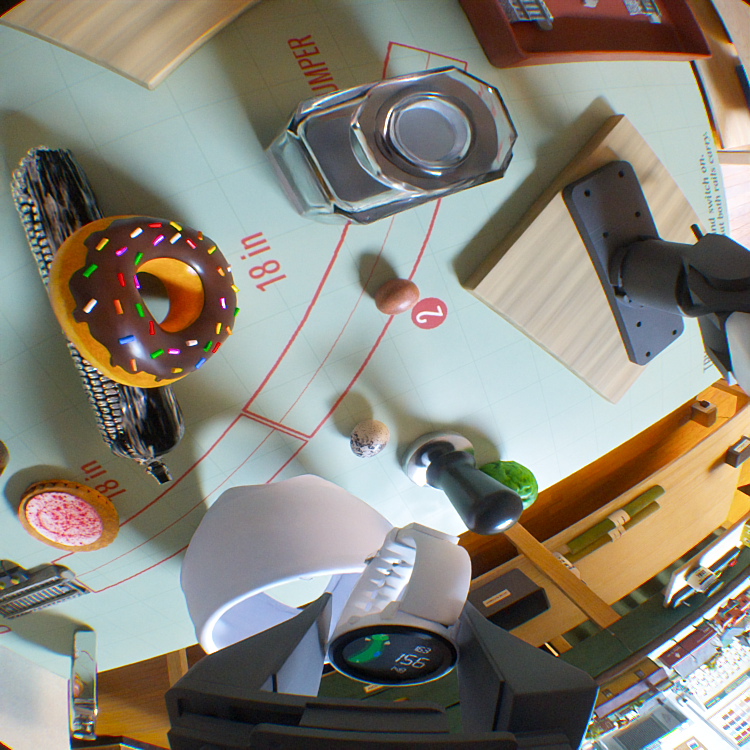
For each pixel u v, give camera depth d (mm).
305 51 205
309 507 252
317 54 208
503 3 212
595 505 2016
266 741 62
